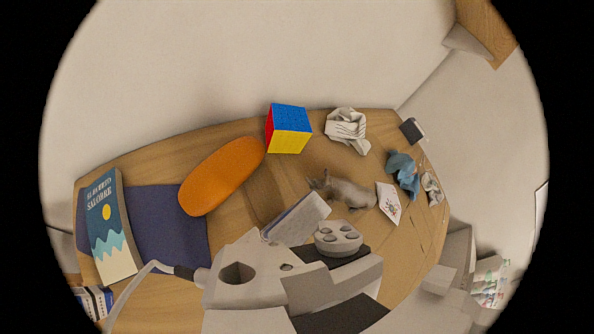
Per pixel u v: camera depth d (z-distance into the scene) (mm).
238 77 188
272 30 139
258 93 238
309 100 324
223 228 170
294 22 137
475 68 185
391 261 216
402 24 159
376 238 233
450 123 441
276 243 60
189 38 95
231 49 141
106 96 61
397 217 258
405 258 228
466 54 192
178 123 194
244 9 96
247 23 116
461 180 433
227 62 156
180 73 128
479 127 283
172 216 146
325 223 77
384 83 383
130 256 75
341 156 303
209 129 234
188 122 206
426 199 367
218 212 178
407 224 279
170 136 203
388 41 210
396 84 418
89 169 82
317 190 221
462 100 334
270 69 202
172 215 146
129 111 108
